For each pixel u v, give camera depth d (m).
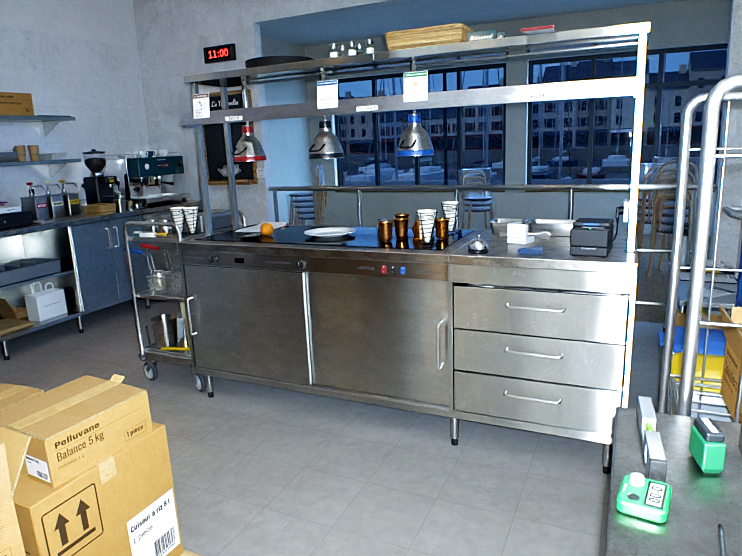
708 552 0.670
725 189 3.597
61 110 4.708
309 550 1.902
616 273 2.038
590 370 2.156
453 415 2.471
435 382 2.483
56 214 4.441
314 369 2.753
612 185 3.913
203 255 2.863
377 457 2.461
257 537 1.977
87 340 4.195
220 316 2.909
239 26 4.866
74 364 3.714
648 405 0.967
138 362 3.707
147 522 1.556
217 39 4.991
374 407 2.935
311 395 3.109
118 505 1.460
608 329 2.093
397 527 2.000
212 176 5.335
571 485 2.196
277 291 2.715
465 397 2.409
